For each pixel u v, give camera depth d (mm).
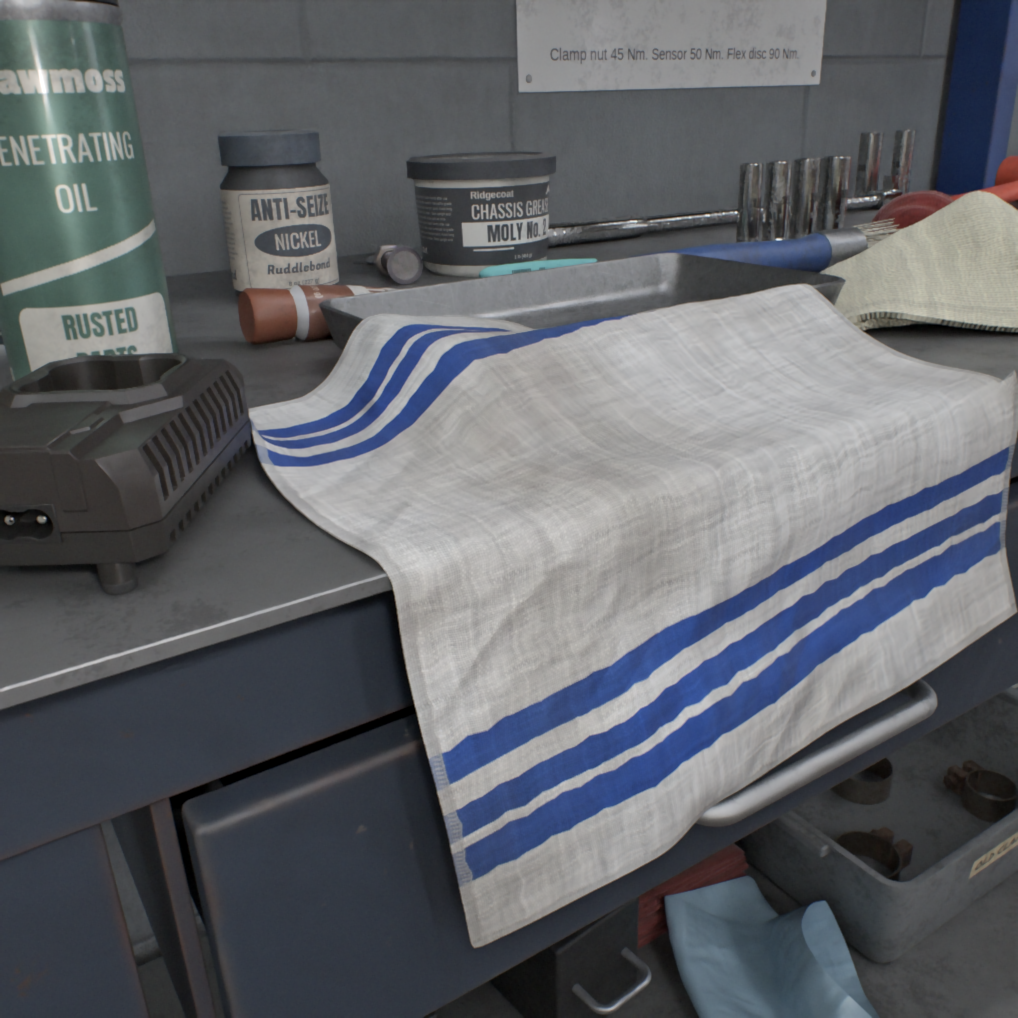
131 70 726
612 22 937
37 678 221
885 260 533
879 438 366
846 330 450
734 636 354
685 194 1057
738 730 357
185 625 241
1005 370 435
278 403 416
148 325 375
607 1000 871
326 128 820
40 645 234
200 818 284
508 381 363
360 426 377
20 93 325
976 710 1169
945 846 1064
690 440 354
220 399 309
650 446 350
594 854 334
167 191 767
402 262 696
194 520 304
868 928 911
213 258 803
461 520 289
